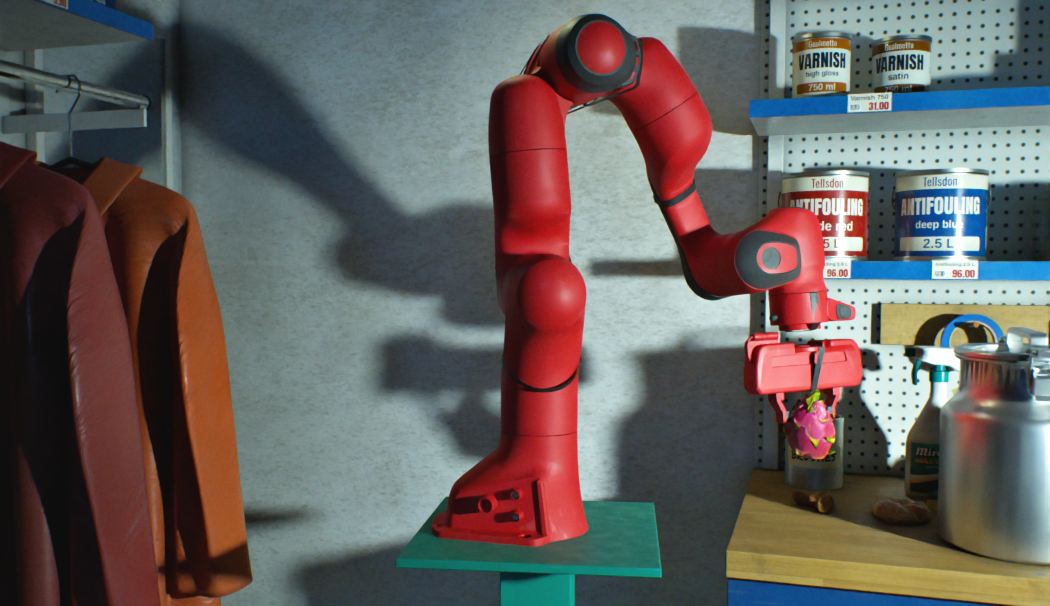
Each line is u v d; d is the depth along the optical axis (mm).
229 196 2337
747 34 1952
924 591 1313
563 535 1310
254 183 2315
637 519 1419
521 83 1297
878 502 1592
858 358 1492
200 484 1453
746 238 1404
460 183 2155
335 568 2296
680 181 1451
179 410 1498
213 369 1495
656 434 2046
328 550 2299
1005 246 1821
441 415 2195
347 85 2228
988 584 1288
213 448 1485
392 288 2217
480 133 2135
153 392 1494
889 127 1797
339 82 2234
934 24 1841
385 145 2206
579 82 1275
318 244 2270
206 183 2355
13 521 1348
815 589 1362
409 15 2173
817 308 1440
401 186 2198
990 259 1830
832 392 1487
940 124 1758
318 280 2274
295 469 2317
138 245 1493
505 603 1332
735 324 1986
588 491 2097
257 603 2366
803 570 1360
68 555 1336
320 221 2265
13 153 1327
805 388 1457
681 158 1377
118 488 1283
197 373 1455
